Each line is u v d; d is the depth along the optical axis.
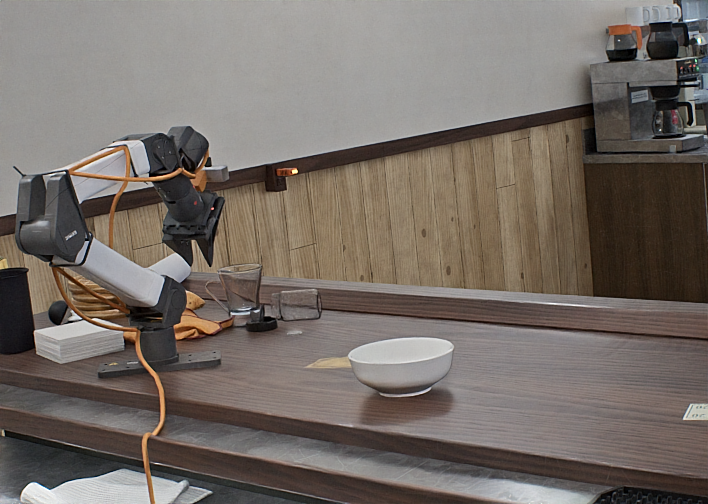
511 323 2.328
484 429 1.754
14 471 2.480
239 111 4.776
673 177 6.080
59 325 2.627
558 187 6.240
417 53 5.469
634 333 2.170
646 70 6.113
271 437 1.908
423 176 5.527
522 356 2.109
